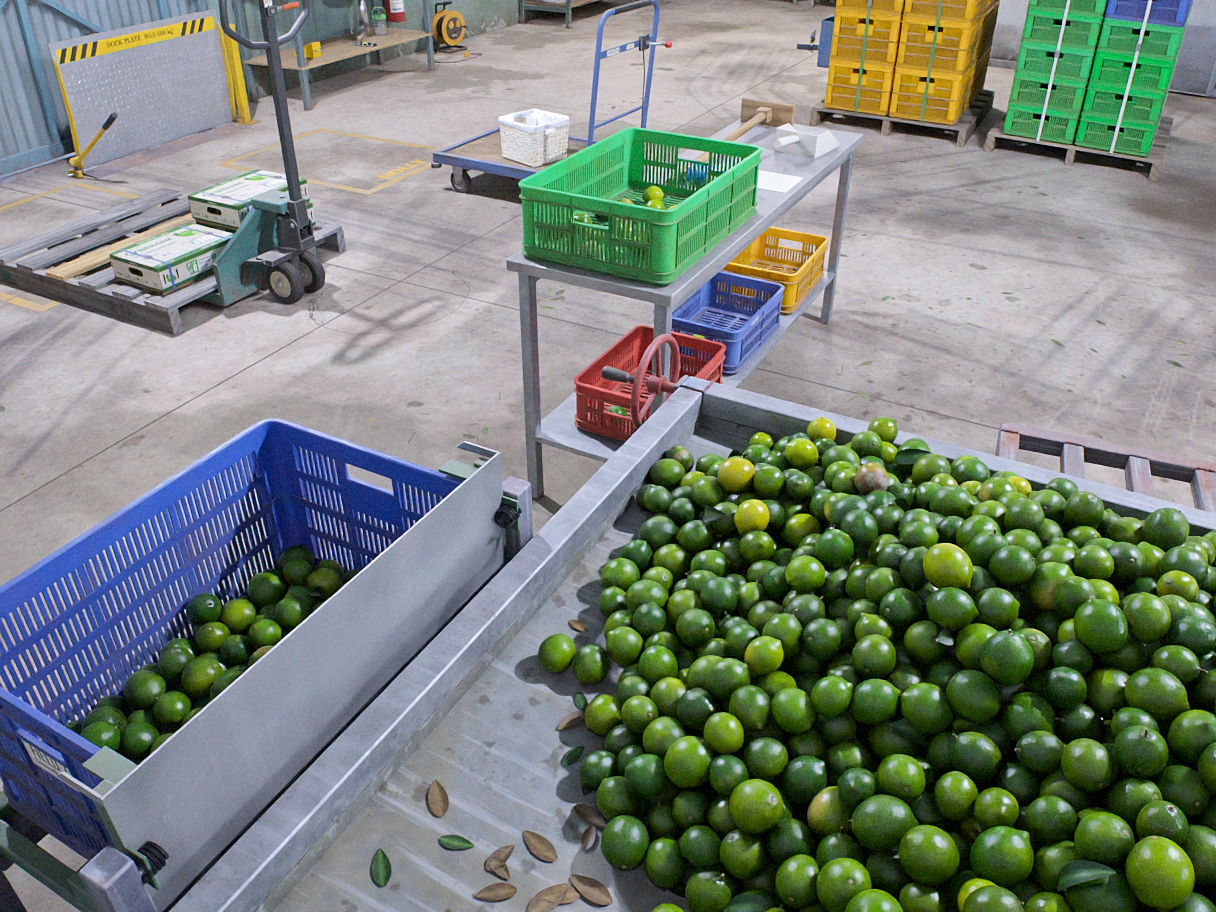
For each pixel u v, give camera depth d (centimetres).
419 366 352.0
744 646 128.0
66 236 430.7
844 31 594.0
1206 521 156.0
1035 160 577.1
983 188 529.7
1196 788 94.8
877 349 366.1
